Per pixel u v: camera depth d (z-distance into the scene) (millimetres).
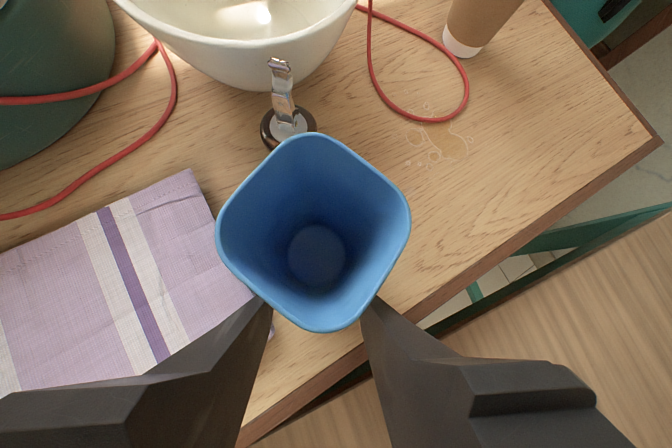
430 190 212
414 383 67
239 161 196
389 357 83
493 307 255
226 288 156
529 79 261
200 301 152
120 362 139
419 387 64
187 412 54
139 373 139
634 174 646
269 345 167
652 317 272
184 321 148
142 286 150
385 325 85
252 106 209
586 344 254
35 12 135
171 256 156
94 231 153
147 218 159
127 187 179
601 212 750
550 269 299
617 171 246
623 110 268
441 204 211
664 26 471
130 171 182
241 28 211
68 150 180
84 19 162
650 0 507
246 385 86
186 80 206
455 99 241
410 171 214
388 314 93
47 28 141
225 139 198
